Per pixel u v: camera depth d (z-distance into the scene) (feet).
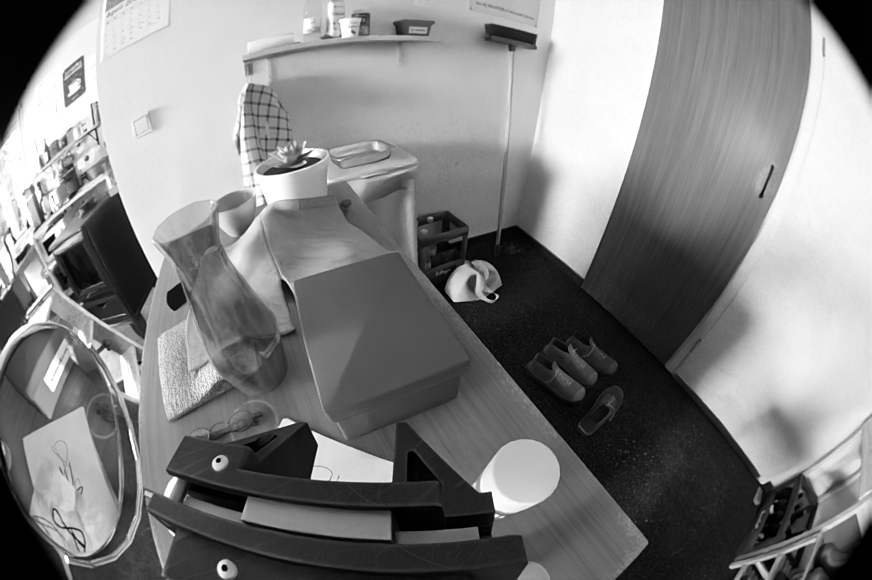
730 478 2.737
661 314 4.040
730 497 2.512
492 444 0.903
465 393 1.030
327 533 0.174
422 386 0.817
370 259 1.120
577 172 4.659
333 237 1.537
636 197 3.771
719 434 3.318
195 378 0.907
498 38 3.184
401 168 3.214
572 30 3.236
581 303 5.236
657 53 2.334
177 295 1.223
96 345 3.388
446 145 4.367
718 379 3.314
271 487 0.197
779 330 2.260
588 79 3.577
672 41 2.035
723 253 2.828
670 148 2.959
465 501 0.272
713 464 2.975
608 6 2.468
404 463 0.323
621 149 3.746
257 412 0.875
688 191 2.997
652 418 3.639
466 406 0.995
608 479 3.055
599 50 3.110
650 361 4.377
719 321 3.159
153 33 1.010
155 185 2.269
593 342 4.200
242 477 0.200
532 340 4.584
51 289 1.233
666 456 3.194
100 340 2.148
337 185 2.118
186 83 1.779
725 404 3.225
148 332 1.037
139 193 2.156
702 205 2.887
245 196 1.648
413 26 2.504
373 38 2.299
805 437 1.764
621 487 2.960
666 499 2.745
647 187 3.542
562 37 3.464
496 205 5.839
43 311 1.034
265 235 1.351
